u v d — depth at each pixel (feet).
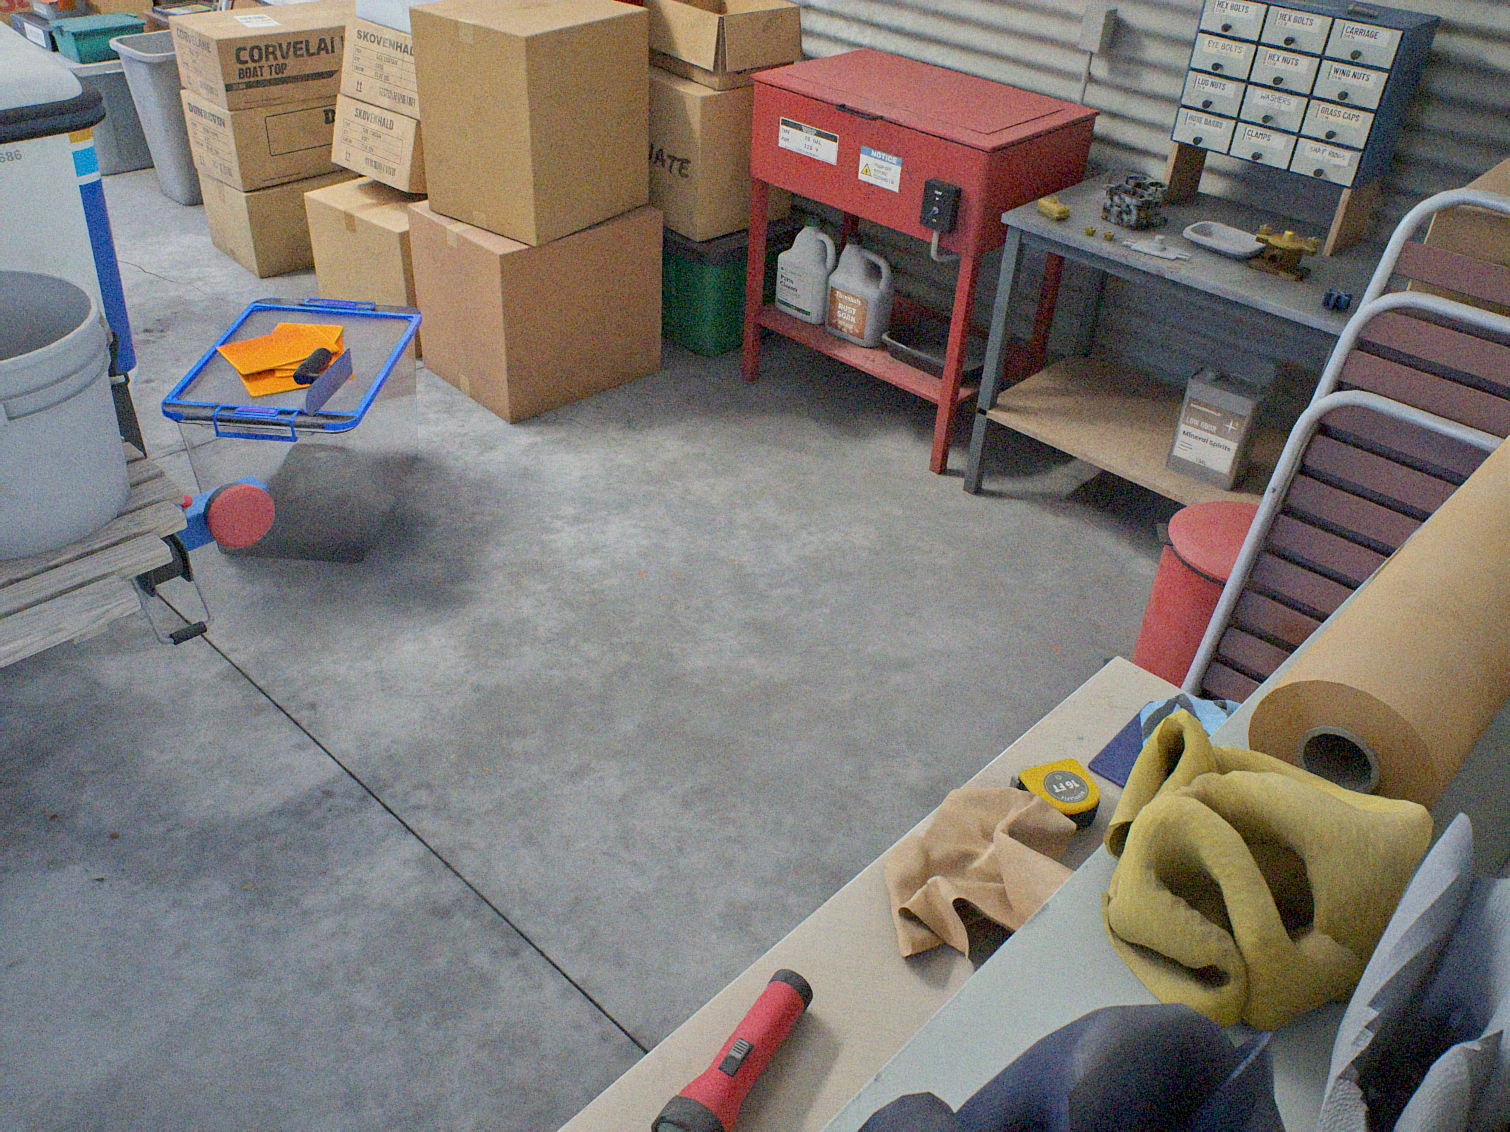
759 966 3.932
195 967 6.800
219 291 13.715
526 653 9.046
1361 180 9.000
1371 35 8.532
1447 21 8.850
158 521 5.721
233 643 8.975
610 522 10.467
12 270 6.016
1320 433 6.031
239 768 7.995
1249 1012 2.158
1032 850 4.132
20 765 7.929
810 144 10.851
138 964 6.800
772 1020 3.624
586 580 9.795
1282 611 6.148
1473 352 5.516
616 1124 3.490
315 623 9.202
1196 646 8.256
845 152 10.625
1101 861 2.489
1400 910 1.846
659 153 12.218
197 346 12.643
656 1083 3.595
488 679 8.798
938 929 4.009
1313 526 6.025
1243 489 9.780
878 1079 2.081
